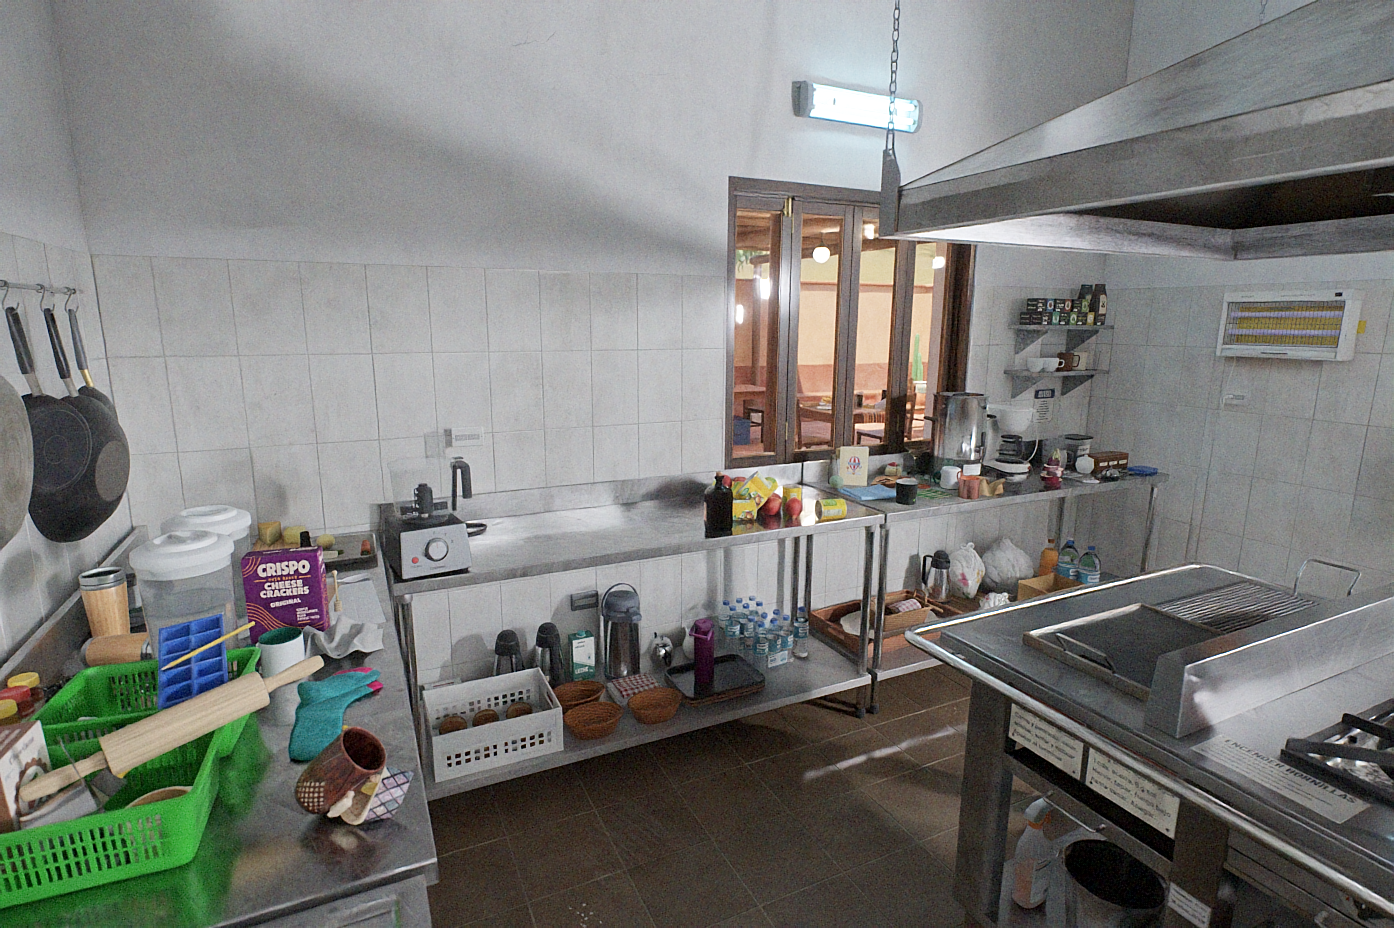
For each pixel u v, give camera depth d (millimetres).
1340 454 3175
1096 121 1321
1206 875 1289
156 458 2299
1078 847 1756
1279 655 1447
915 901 2084
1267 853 1200
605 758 2753
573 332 2817
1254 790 1183
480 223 2600
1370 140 877
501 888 2124
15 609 1490
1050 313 3681
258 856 1026
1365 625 1597
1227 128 1017
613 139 2754
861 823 2406
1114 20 3785
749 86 2958
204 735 1161
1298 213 2066
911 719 3036
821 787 2590
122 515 2218
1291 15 1278
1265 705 1446
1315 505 3273
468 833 2349
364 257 2457
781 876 2175
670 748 2820
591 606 3033
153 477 2304
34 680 1320
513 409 2768
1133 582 2204
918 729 2962
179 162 2194
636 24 2715
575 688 2790
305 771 1098
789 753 2793
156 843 981
